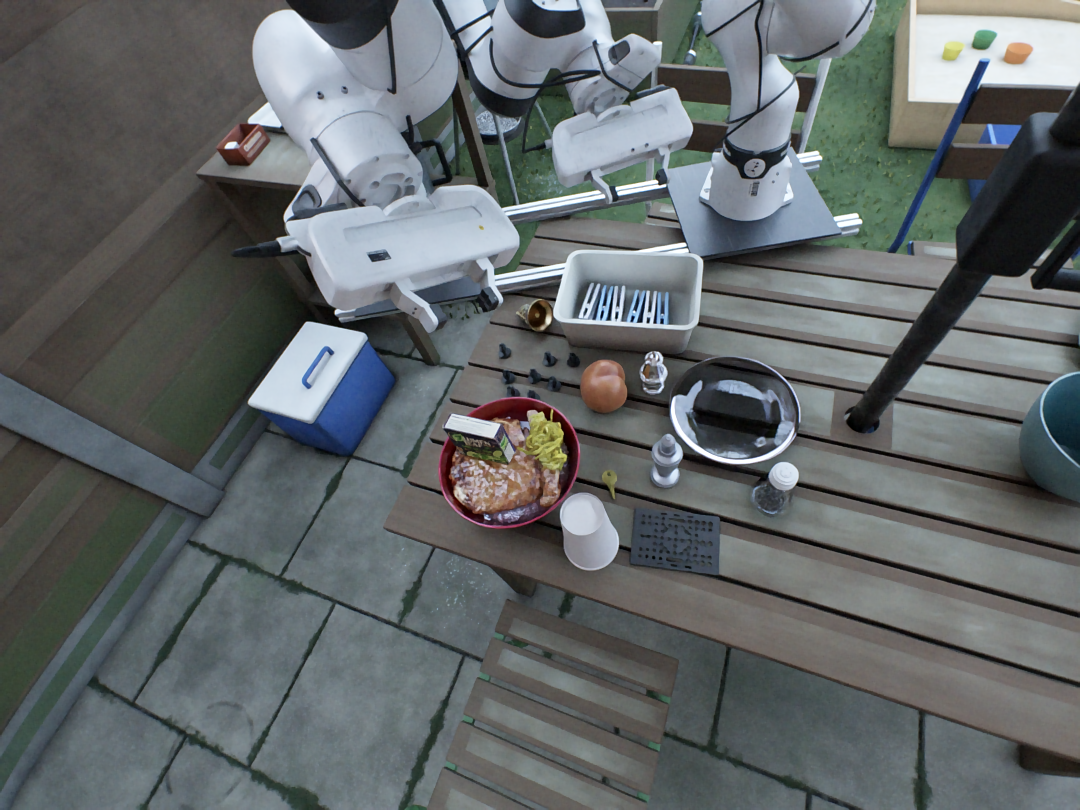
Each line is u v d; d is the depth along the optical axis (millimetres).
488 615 1440
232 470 1808
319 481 1750
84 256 1262
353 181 436
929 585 670
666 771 1196
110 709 1456
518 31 636
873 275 948
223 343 1663
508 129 2253
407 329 1766
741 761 1185
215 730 1387
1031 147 412
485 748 880
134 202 1338
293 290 1878
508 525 699
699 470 800
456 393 946
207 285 1571
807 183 1049
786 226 994
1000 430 762
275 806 1275
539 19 627
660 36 2462
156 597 1615
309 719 1367
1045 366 805
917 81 2241
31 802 1353
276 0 1574
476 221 487
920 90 2205
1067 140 397
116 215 1306
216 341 1638
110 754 1393
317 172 437
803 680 1250
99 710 1459
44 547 1317
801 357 879
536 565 760
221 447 1746
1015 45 2219
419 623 1456
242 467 1827
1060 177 405
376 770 1284
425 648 1419
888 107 2348
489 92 724
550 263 1088
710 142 1355
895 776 1132
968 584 669
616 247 1090
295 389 1616
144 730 1413
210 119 1470
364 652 1437
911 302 904
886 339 873
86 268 1272
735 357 874
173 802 1312
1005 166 448
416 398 1874
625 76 687
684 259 923
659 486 793
